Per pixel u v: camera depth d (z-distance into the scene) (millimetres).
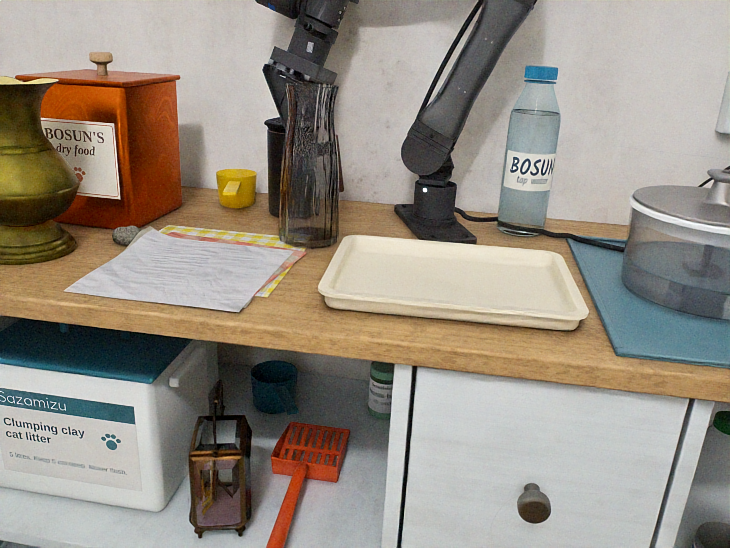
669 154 992
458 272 779
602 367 584
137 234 821
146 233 832
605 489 641
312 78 893
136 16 1049
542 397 617
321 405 1124
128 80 823
